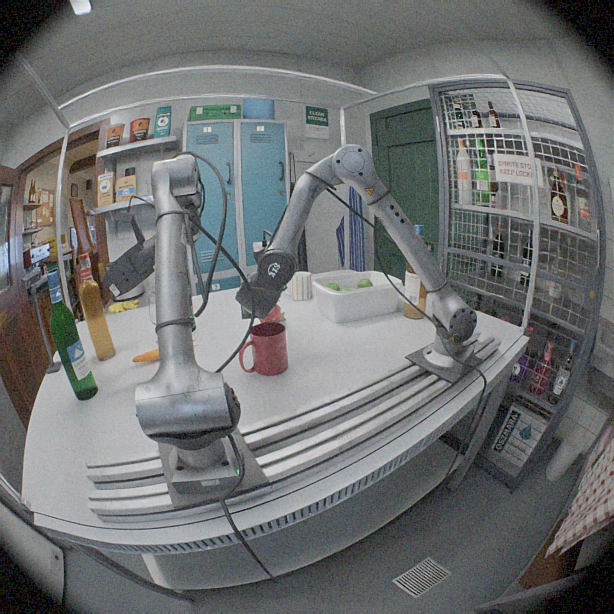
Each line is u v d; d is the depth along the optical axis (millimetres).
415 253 472
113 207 1247
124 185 1253
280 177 1484
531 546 363
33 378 1179
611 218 494
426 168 1713
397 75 1565
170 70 599
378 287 883
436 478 939
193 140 1196
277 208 1535
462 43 837
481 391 520
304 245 1993
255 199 1461
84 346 732
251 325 425
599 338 615
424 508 986
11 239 908
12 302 982
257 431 409
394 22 885
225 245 1463
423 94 1456
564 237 919
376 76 1758
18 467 331
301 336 806
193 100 1444
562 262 906
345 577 673
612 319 617
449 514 904
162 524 244
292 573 709
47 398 435
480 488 994
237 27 1003
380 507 852
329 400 471
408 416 446
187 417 264
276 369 616
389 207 448
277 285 496
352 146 404
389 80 1662
